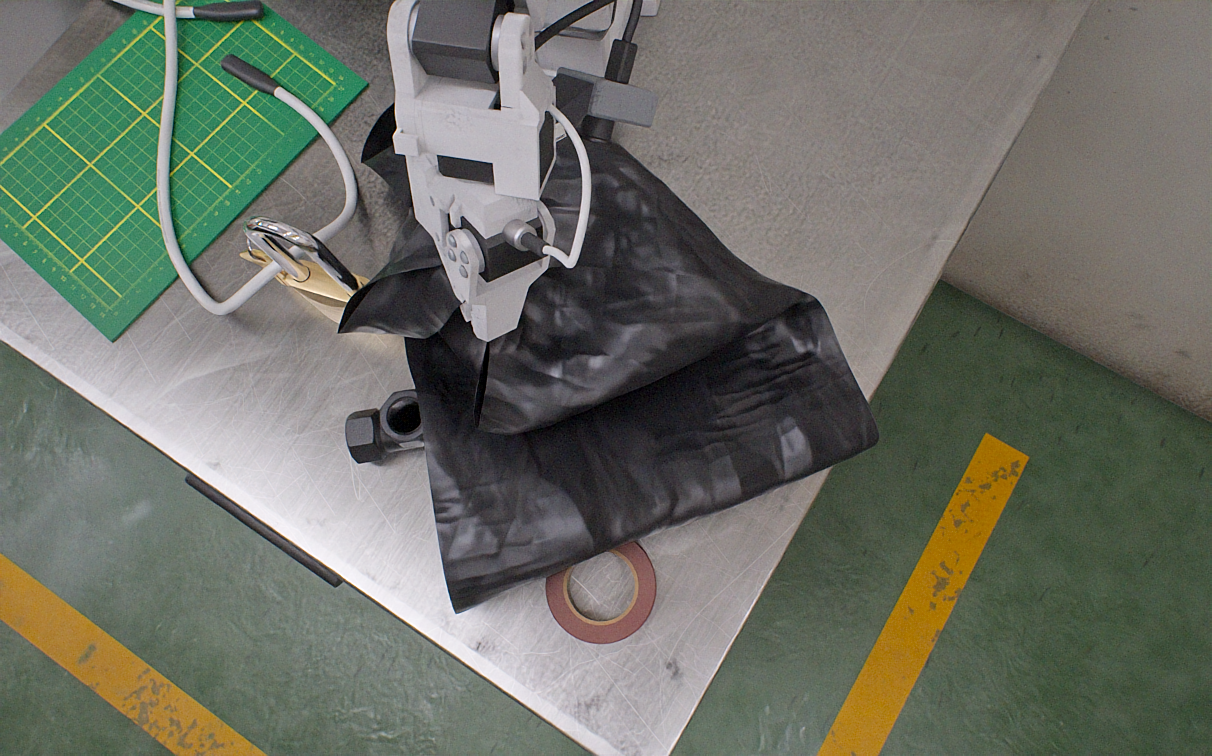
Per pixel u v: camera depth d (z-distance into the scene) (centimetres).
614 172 45.3
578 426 47.6
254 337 53.0
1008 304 135.8
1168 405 133.7
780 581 129.4
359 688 128.0
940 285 140.7
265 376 52.3
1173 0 76.0
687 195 54.2
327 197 55.4
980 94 55.2
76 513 137.2
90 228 55.2
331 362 52.3
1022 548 129.0
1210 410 129.8
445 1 30.3
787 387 49.3
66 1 91.1
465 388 48.4
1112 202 102.4
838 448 47.5
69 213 55.6
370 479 50.3
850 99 55.5
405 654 129.0
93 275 54.3
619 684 46.6
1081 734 121.8
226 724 127.5
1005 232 119.6
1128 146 93.4
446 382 48.4
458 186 35.4
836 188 53.8
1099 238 109.5
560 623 45.7
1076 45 85.7
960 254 131.1
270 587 132.6
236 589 132.8
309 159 56.2
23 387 143.5
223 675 129.4
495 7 30.3
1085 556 128.3
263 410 51.7
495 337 42.0
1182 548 127.9
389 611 48.2
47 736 128.3
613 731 46.0
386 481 50.2
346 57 58.2
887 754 122.3
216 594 132.7
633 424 47.9
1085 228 109.3
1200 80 81.5
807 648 126.6
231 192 55.5
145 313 53.8
